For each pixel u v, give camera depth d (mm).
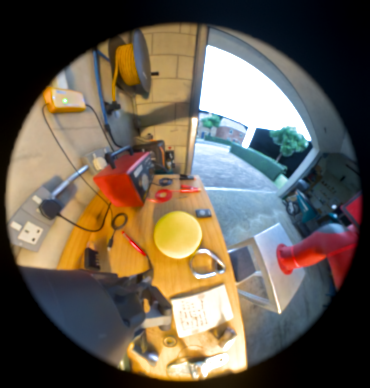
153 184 391
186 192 358
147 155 285
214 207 1331
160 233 201
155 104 397
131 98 271
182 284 136
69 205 116
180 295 117
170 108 445
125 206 263
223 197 1534
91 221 187
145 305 89
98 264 114
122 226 221
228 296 108
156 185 386
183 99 387
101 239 176
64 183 90
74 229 116
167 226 217
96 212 216
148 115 464
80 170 139
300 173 991
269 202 1592
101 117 156
